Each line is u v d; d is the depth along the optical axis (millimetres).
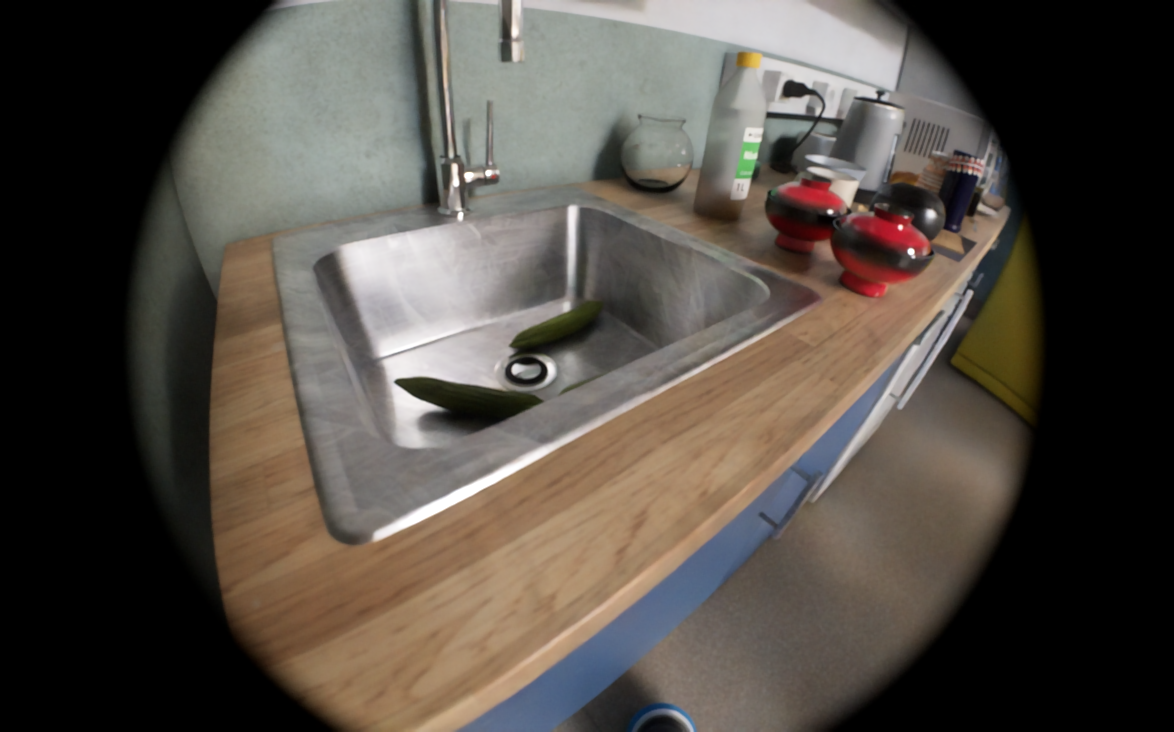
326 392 274
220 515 192
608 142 791
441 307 604
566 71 662
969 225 837
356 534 192
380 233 519
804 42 986
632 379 306
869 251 409
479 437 252
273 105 446
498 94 616
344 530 192
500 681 150
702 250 530
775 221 534
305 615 160
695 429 271
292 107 461
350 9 439
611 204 672
